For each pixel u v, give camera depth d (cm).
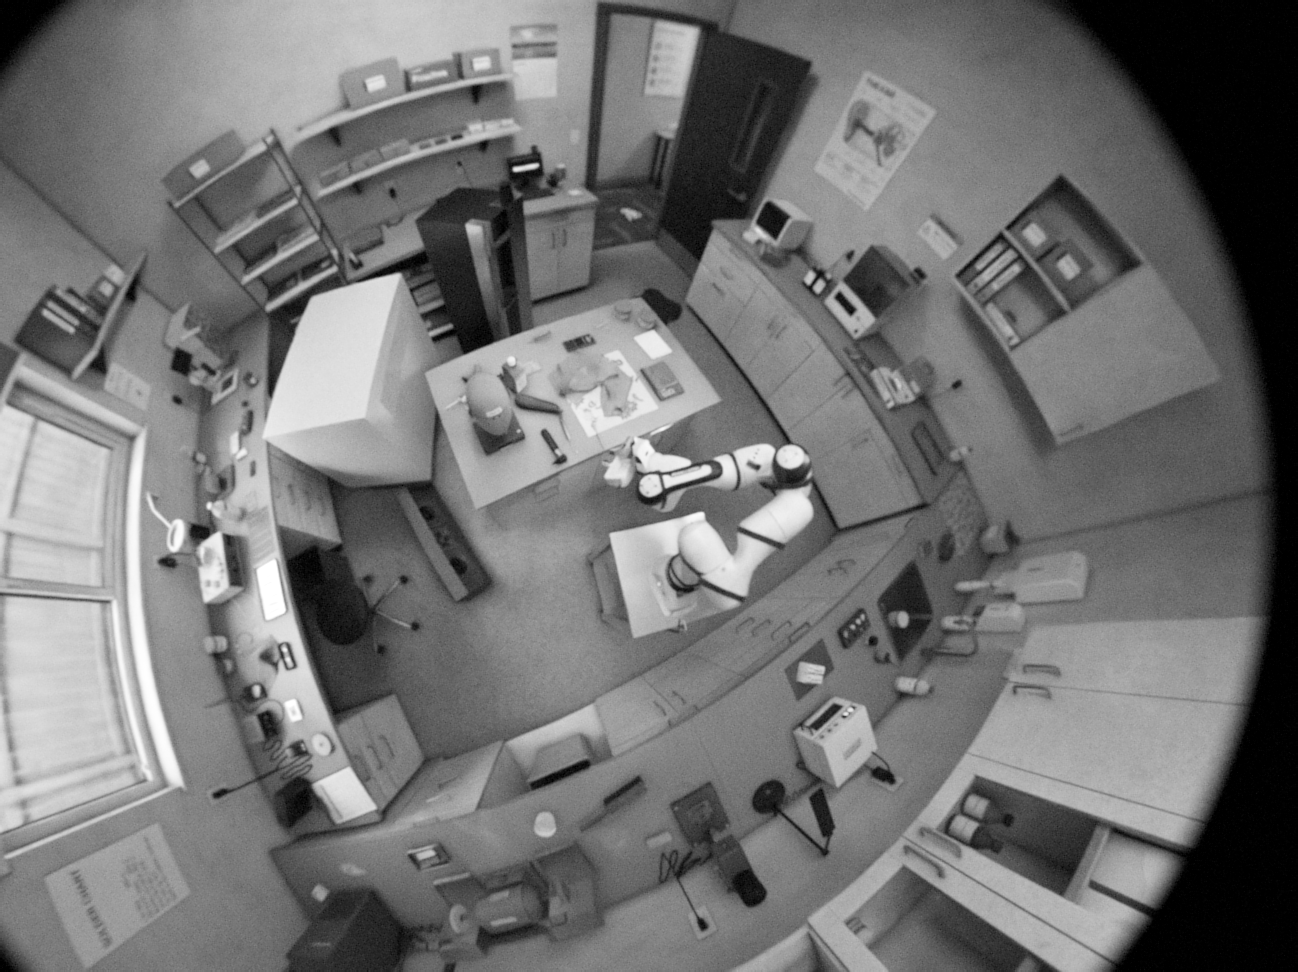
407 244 155.3
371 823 98.1
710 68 108.1
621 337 139.2
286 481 150.2
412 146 123.1
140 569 79.2
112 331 74.0
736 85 106.4
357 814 92.6
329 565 169.2
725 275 192.0
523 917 59.3
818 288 146.2
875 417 138.9
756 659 116.7
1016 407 82.2
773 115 105.5
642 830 84.8
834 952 20.5
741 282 183.1
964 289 75.2
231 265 125.4
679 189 211.2
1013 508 97.1
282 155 91.2
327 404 121.3
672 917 61.5
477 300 155.9
